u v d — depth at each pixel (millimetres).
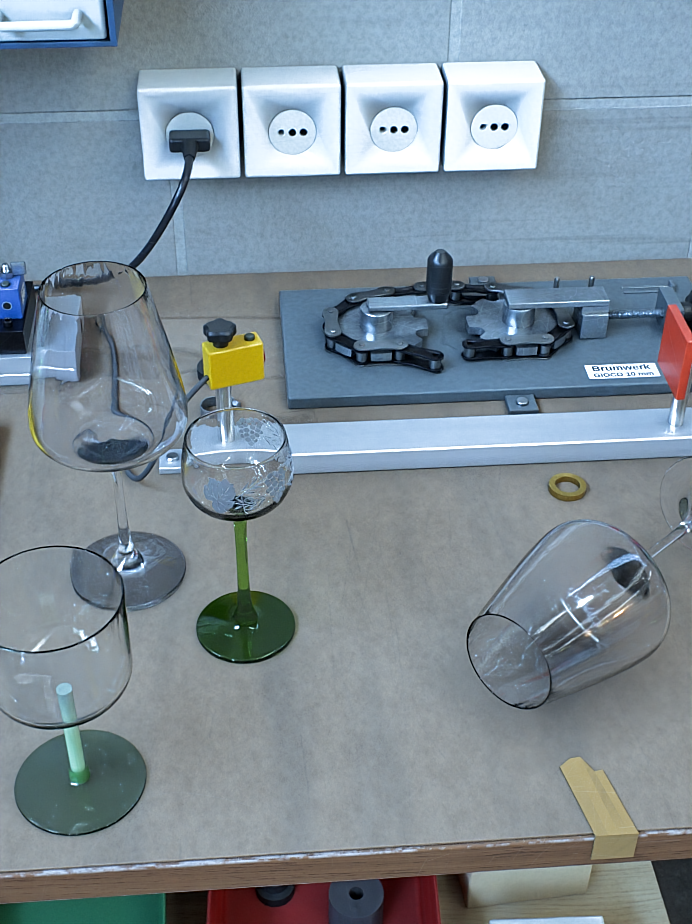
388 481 1000
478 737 806
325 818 758
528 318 1121
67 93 1143
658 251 1291
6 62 1122
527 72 1135
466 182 1227
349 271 1247
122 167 1190
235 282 1229
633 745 802
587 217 1261
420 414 1068
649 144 1219
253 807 764
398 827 754
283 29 1124
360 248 1262
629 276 1243
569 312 1169
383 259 1271
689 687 839
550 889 1470
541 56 1157
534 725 814
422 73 1132
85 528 955
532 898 1476
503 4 1126
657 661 857
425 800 769
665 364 1002
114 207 1214
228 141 1135
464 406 1077
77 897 747
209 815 759
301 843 745
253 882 752
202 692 833
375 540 947
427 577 917
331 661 854
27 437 1040
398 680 842
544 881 1458
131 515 967
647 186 1245
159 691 833
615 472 1011
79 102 1149
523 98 1133
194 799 768
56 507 973
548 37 1147
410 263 1276
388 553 936
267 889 1460
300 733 807
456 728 811
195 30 1118
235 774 782
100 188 1201
